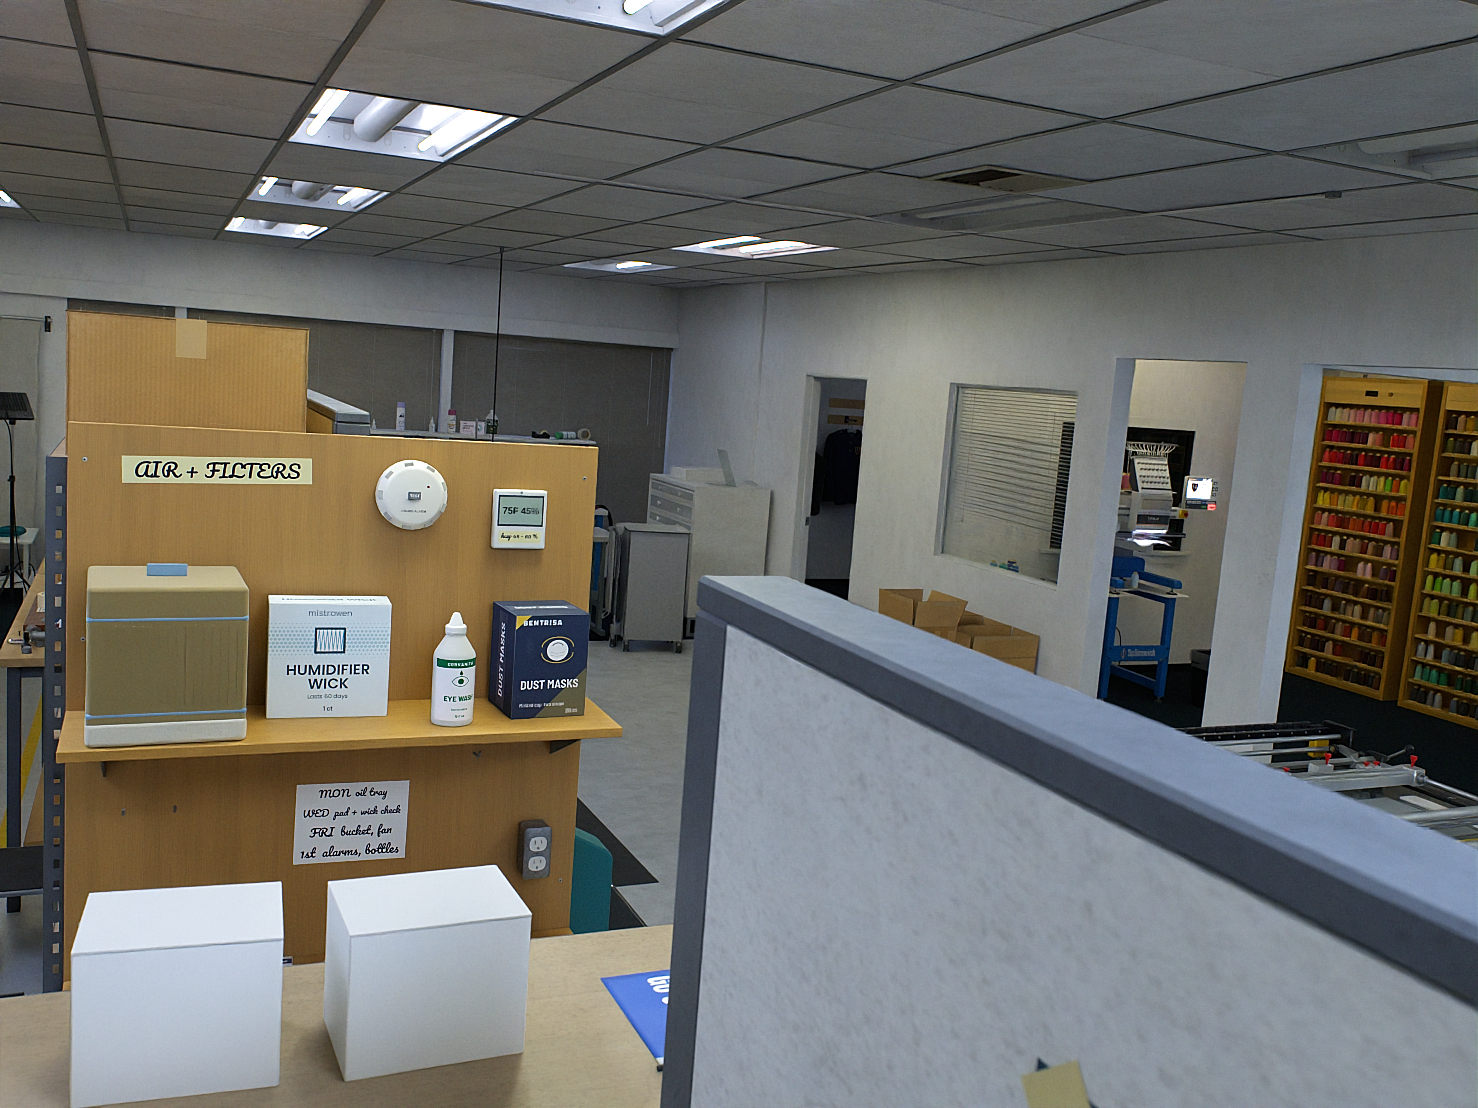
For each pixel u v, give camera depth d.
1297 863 0.369
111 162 5.893
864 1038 0.589
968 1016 0.515
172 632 2.025
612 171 5.006
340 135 4.937
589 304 11.626
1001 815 0.497
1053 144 3.812
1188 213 4.951
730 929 0.725
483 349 11.348
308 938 2.411
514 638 2.320
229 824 2.322
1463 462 9.249
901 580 8.403
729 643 0.732
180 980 0.887
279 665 2.222
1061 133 3.645
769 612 0.686
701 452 11.412
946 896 0.530
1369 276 5.201
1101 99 3.197
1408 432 9.657
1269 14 2.413
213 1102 0.896
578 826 5.742
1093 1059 0.447
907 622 6.937
